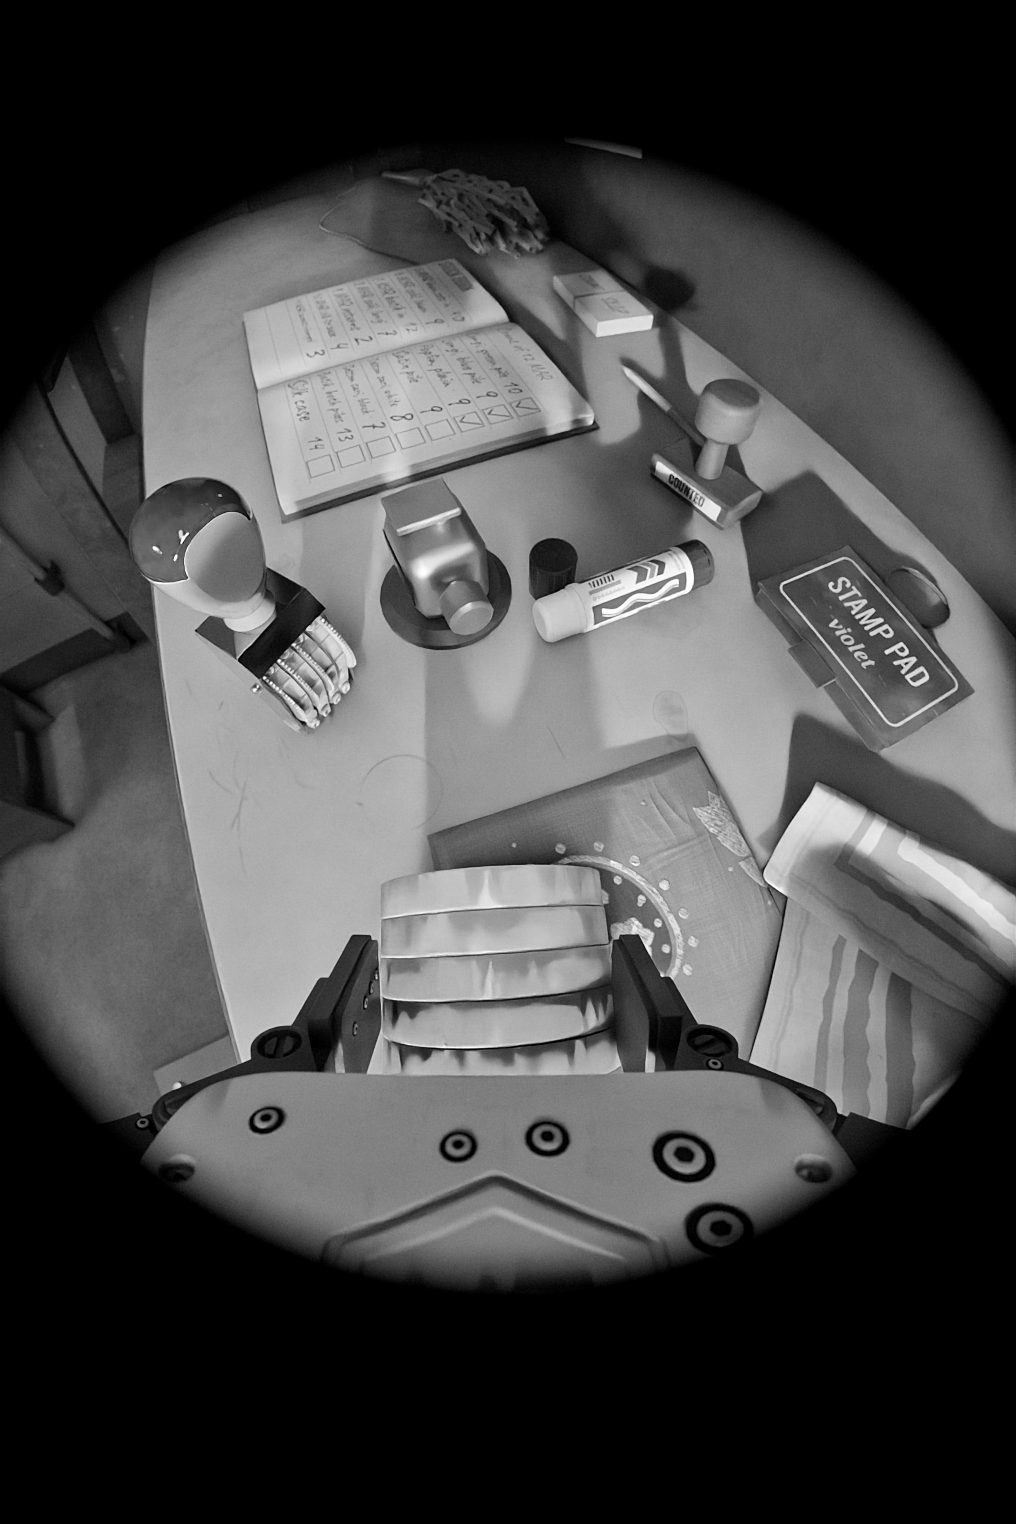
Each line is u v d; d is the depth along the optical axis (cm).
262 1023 18.6
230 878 21.1
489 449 31.6
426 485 21.8
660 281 38.9
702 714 23.7
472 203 46.0
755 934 19.1
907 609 24.2
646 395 34.6
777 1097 6.7
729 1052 9.7
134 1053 86.6
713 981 18.5
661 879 20.2
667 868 20.4
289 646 17.9
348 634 26.4
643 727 23.5
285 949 19.8
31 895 100.1
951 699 21.9
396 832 21.8
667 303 39.6
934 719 23.1
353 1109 6.6
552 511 29.7
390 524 22.9
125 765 113.5
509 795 22.3
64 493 51.4
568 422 31.9
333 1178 5.4
